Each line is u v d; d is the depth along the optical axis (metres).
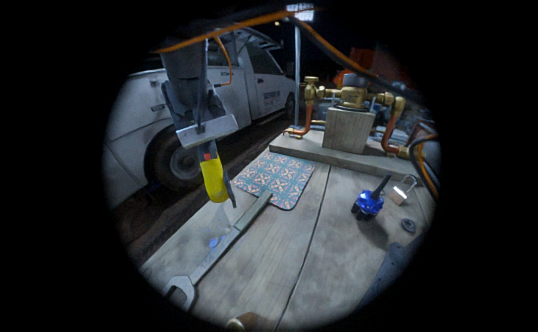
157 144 1.079
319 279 0.164
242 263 0.194
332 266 0.178
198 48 0.097
